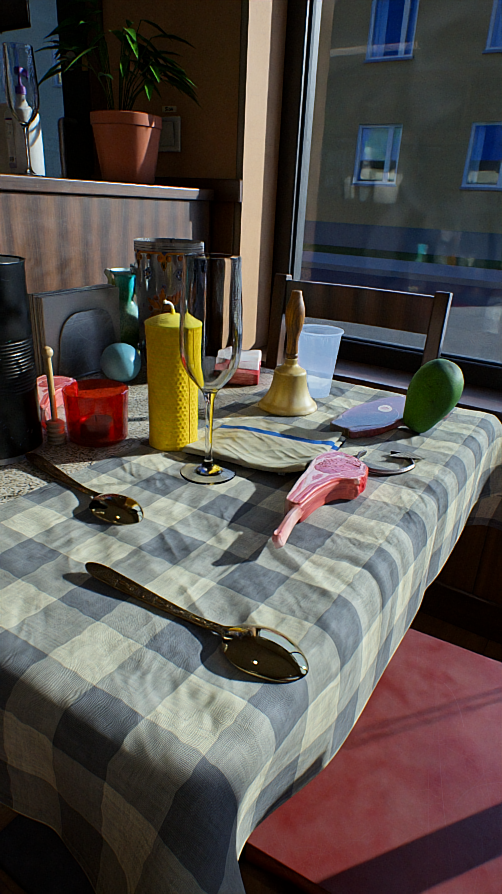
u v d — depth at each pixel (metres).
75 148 1.785
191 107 1.492
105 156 1.361
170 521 0.504
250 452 0.630
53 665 0.341
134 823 0.282
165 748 0.293
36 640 0.361
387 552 0.476
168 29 1.460
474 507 0.880
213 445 0.642
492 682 0.721
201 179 1.516
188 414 0.633
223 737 0.301
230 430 0.691
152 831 0.274
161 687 0.332
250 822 0.358
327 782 0.584
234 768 0.292
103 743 0.299
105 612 0.390
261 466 0.596
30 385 0.594
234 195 1.476
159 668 0.346
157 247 0.874
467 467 0.670
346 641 0.393
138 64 1.416
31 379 0.595
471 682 0.719
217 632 0.372
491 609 1.439
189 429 0.641
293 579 0.435
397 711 0.672
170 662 0.351
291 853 0.519
